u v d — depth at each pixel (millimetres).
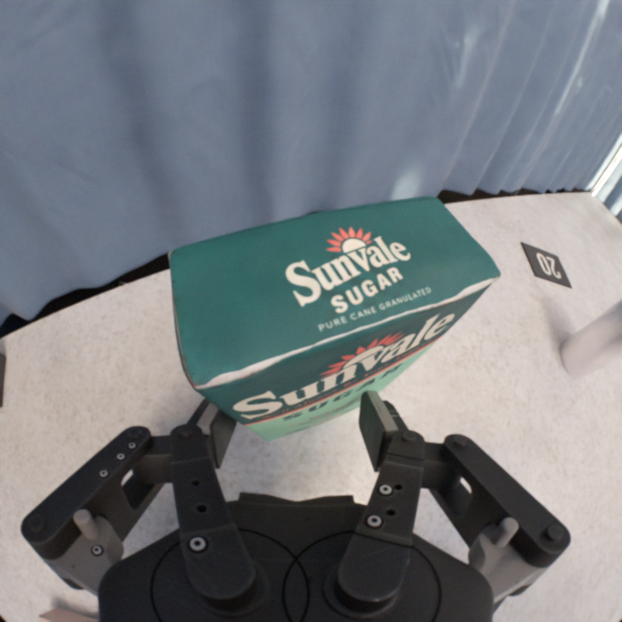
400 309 58
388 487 55
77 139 134
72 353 209
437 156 312
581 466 174
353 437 200
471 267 67
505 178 405
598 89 224
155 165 188
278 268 61
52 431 164
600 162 532
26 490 123
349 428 204
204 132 184
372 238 68
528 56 184
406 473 61
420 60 189
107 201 194
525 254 346
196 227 255
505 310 282
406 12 138
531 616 83
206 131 184
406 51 176
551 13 112
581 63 181
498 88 242
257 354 50
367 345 66
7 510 100
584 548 115
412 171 326
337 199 320
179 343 51
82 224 192
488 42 167
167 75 127
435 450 82
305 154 255
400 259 65
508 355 249
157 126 157
